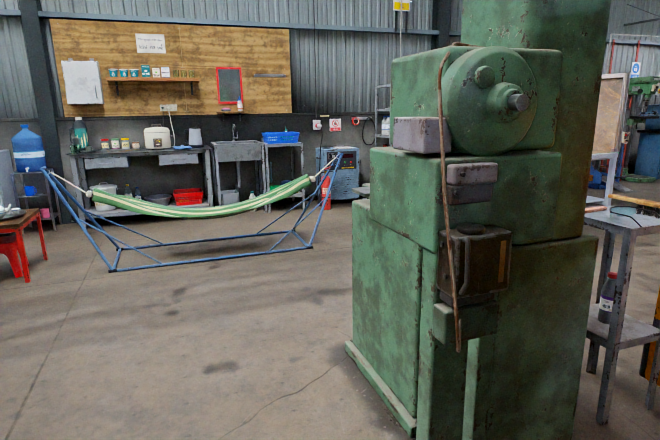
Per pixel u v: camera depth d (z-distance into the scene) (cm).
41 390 204.9
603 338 173.9
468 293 101.7
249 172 577.6
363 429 177.2
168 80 501.9
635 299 291.1
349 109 619.4
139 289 318.8
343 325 261.9
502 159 105.6
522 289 142.9
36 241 440.5
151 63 512.1
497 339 144.2
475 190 101.5
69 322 270.5
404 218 117.0
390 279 181.8
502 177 106.7
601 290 185.6
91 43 488.2
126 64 503.9
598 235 433.7
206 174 510.7
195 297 303.9
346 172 577.8
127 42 499.4
